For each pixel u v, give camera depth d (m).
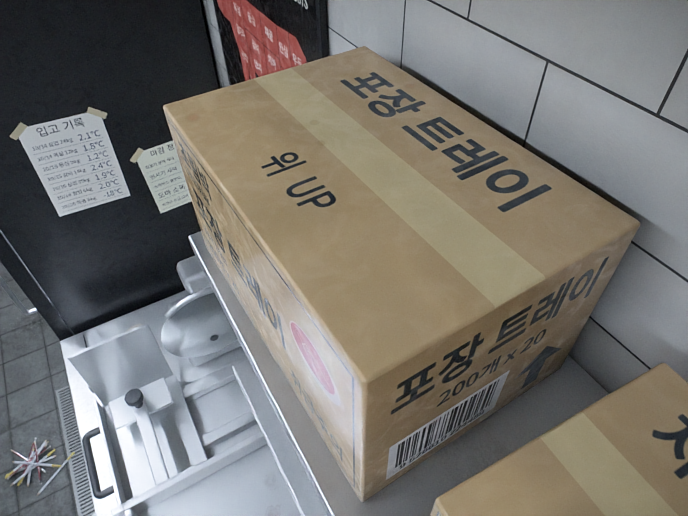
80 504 2.072
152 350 1.271
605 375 0.484
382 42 0.606
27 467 2.178
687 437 0.321
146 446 1.133
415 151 0.426
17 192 1.276
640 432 0.323
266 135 0.449
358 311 0.309
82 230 1.434
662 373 0.352
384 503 0.419
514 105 0.456
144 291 1.691
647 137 0.357
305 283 0.326
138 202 1.467
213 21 1.209
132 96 1.269
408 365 0.292
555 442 0.320
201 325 1.305
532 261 0.335
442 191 0.388
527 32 0.414
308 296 0.318
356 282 0.326
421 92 0.496
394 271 0.332
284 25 0.812
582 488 0.301
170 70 1.276
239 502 0.888
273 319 0.432
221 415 1.327
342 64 0.542
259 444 0.943
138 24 1.174
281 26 0.824
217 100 0.495
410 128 0.451
